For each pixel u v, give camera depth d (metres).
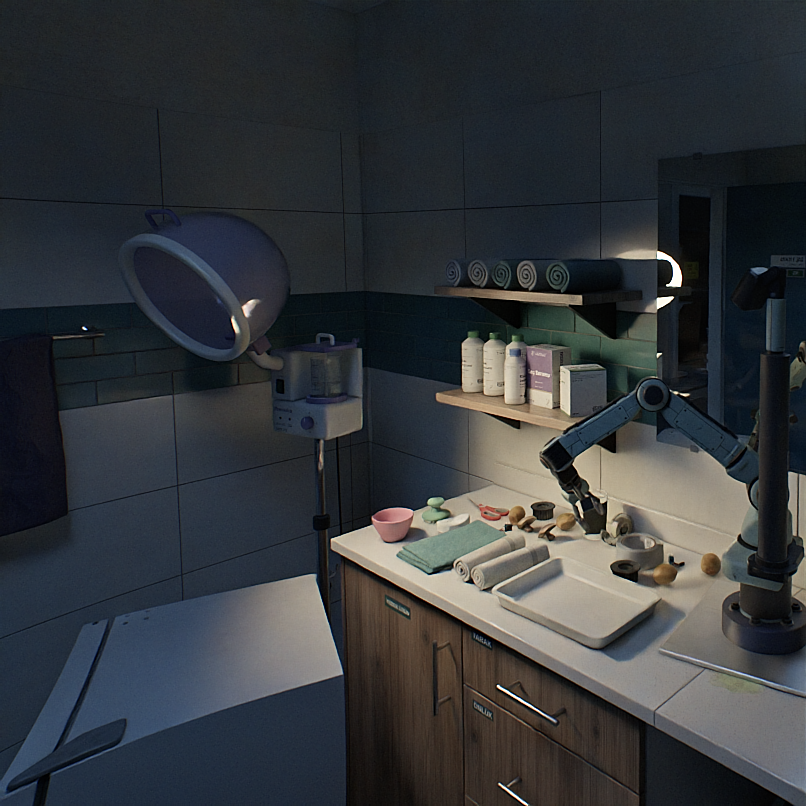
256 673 1.365
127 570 2.210
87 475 2.117
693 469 1.792
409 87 2.488
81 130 2.062
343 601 1.899
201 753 1.256
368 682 1.840
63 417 2.067
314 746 1.345
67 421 2.074
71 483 2.091
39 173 1.999
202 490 2.356
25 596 2.047
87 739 1.211
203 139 2.301
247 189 2.412
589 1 1.924
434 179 2.424
